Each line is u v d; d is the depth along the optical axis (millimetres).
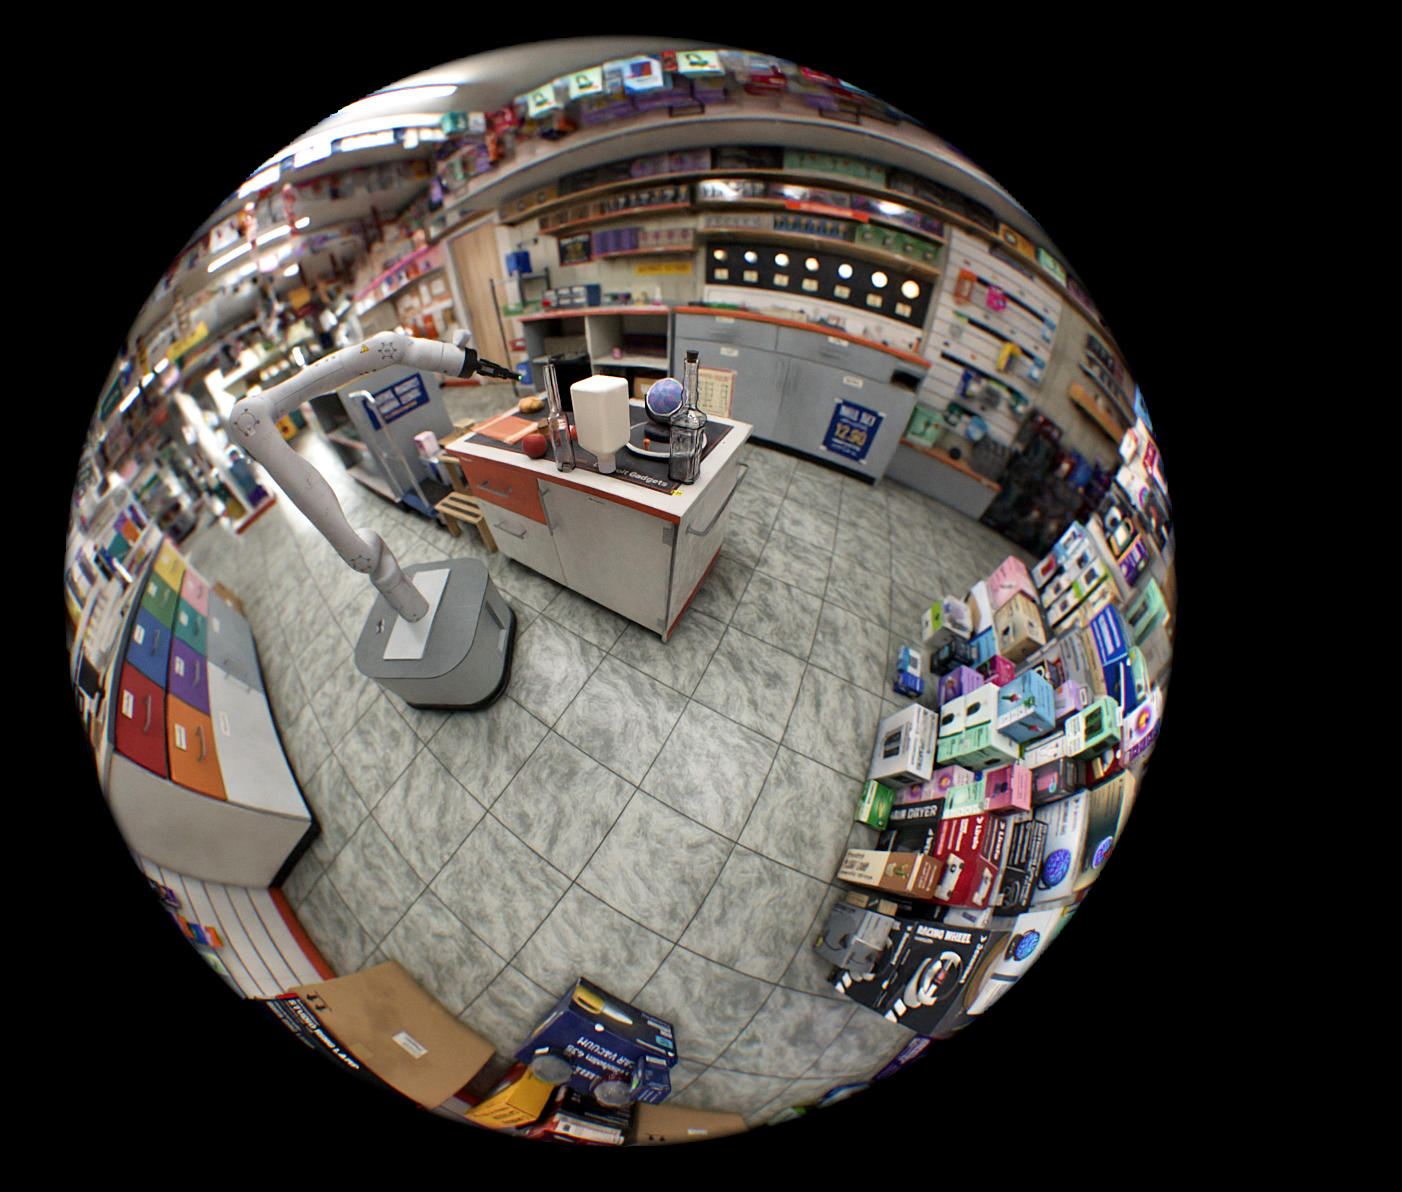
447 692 861
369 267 2774
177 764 264
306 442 3922
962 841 346
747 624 1155
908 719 704
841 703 923
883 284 1028
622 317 2226
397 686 827
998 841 274
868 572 1274
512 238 1954
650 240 1518
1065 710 285
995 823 302
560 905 623
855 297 1243
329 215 1128
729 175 939
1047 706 325
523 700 1021
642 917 597
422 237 2050
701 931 558
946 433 1449
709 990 438
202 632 702
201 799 289
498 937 552
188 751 331
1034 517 1135
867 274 1085
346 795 780
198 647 628
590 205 1430
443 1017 327
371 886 596
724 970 474
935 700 861
